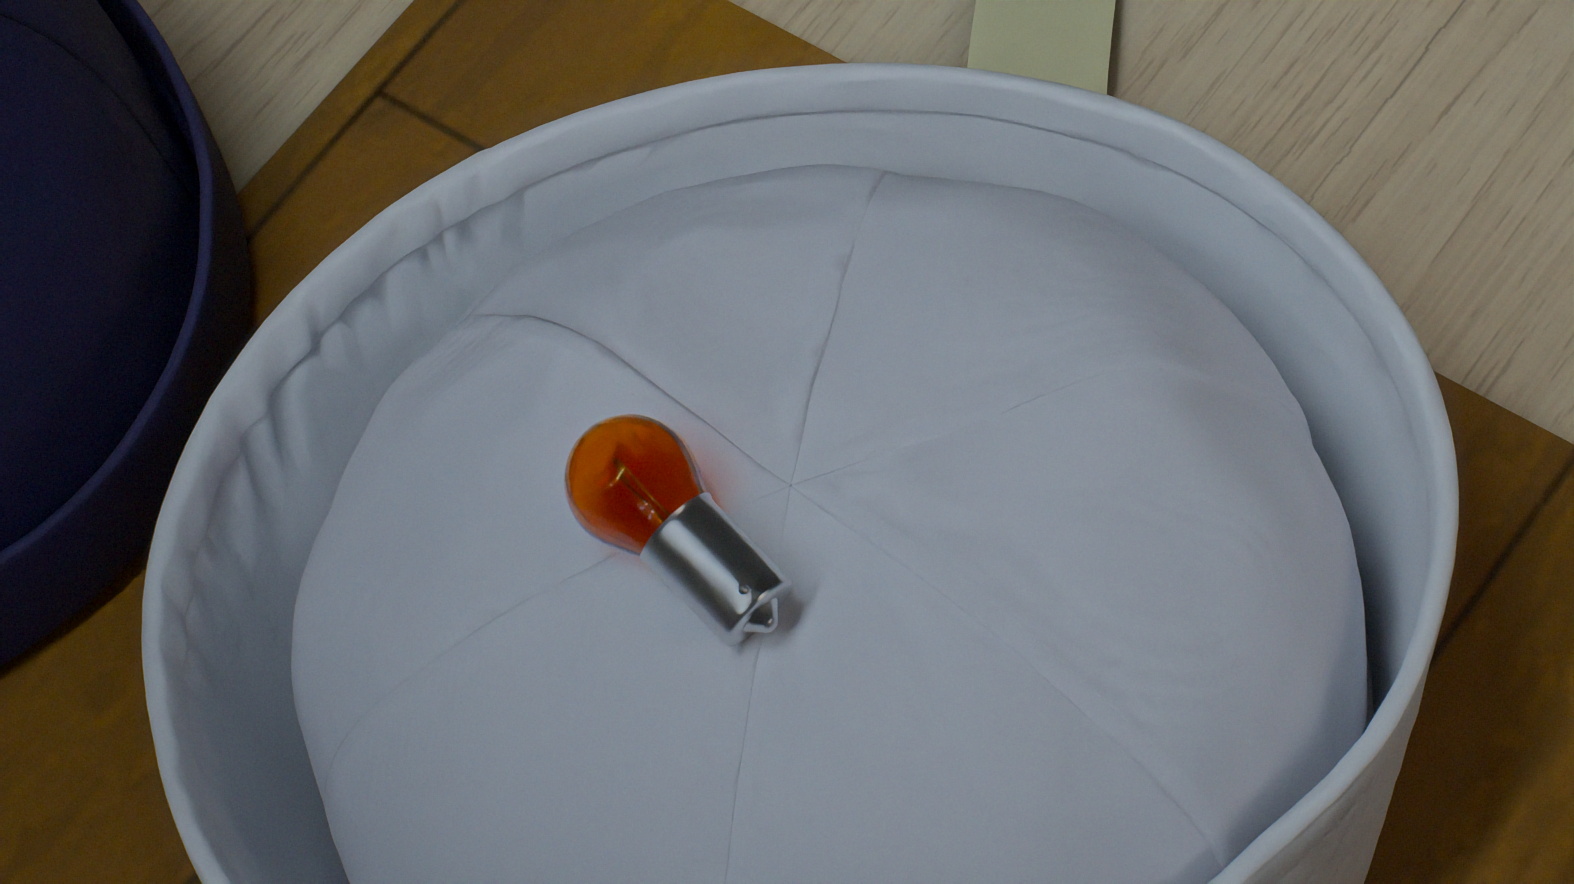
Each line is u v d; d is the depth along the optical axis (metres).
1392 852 0.842
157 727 0.798
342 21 0.982
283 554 0.856
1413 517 0.825
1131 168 0.867
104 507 0.877
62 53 0.887
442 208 0.863
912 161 0.884
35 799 0.874
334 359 0.860
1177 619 0.777
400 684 0.787
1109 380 0.795
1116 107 0.857
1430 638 0.785
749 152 0.883
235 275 0.920
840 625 0.771
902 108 0.872
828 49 0.966
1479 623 0.868
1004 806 0.758
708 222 0.829
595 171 0.876
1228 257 0.865
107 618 0.896
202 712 0.820
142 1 0.990
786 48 0.963
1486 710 0.857
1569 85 0.944
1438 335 0.910
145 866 0.863
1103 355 0.798
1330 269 0.838
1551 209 0.926
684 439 0.790
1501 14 0.956
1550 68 0.946
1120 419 0.790
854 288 0.815
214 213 0.910
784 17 0.972
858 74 0.867
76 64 0.890
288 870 0.827
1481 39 0.952
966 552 0.777
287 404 0.853
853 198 0.836
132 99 0.907
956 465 0.786
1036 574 0.775
